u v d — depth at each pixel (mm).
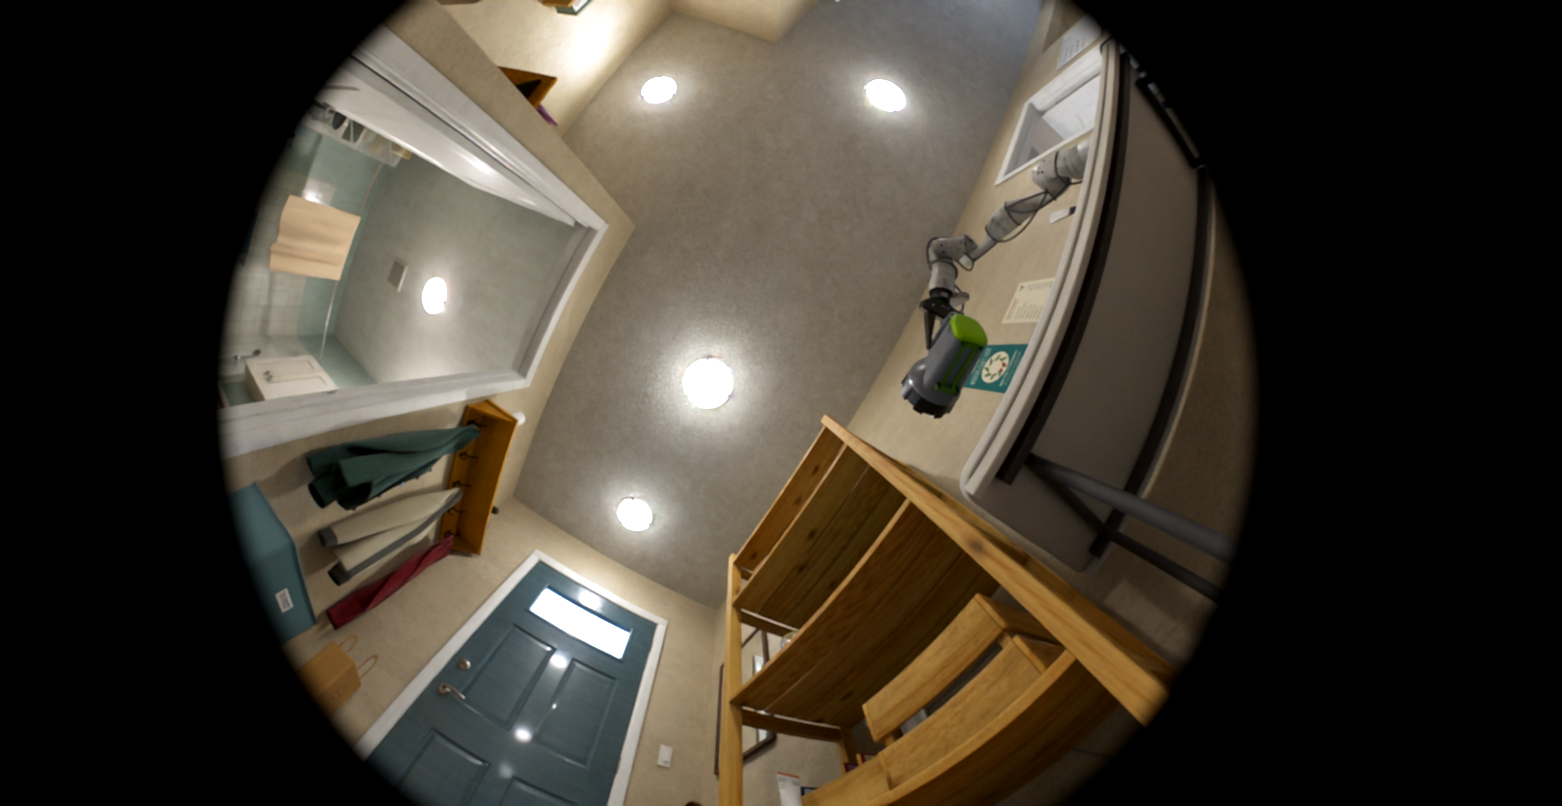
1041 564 510
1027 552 588
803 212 1910
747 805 724
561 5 878
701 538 2250
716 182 1877
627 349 2045
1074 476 283
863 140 1816
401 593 1019
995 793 233
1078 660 169
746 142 1829
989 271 1331
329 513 614
